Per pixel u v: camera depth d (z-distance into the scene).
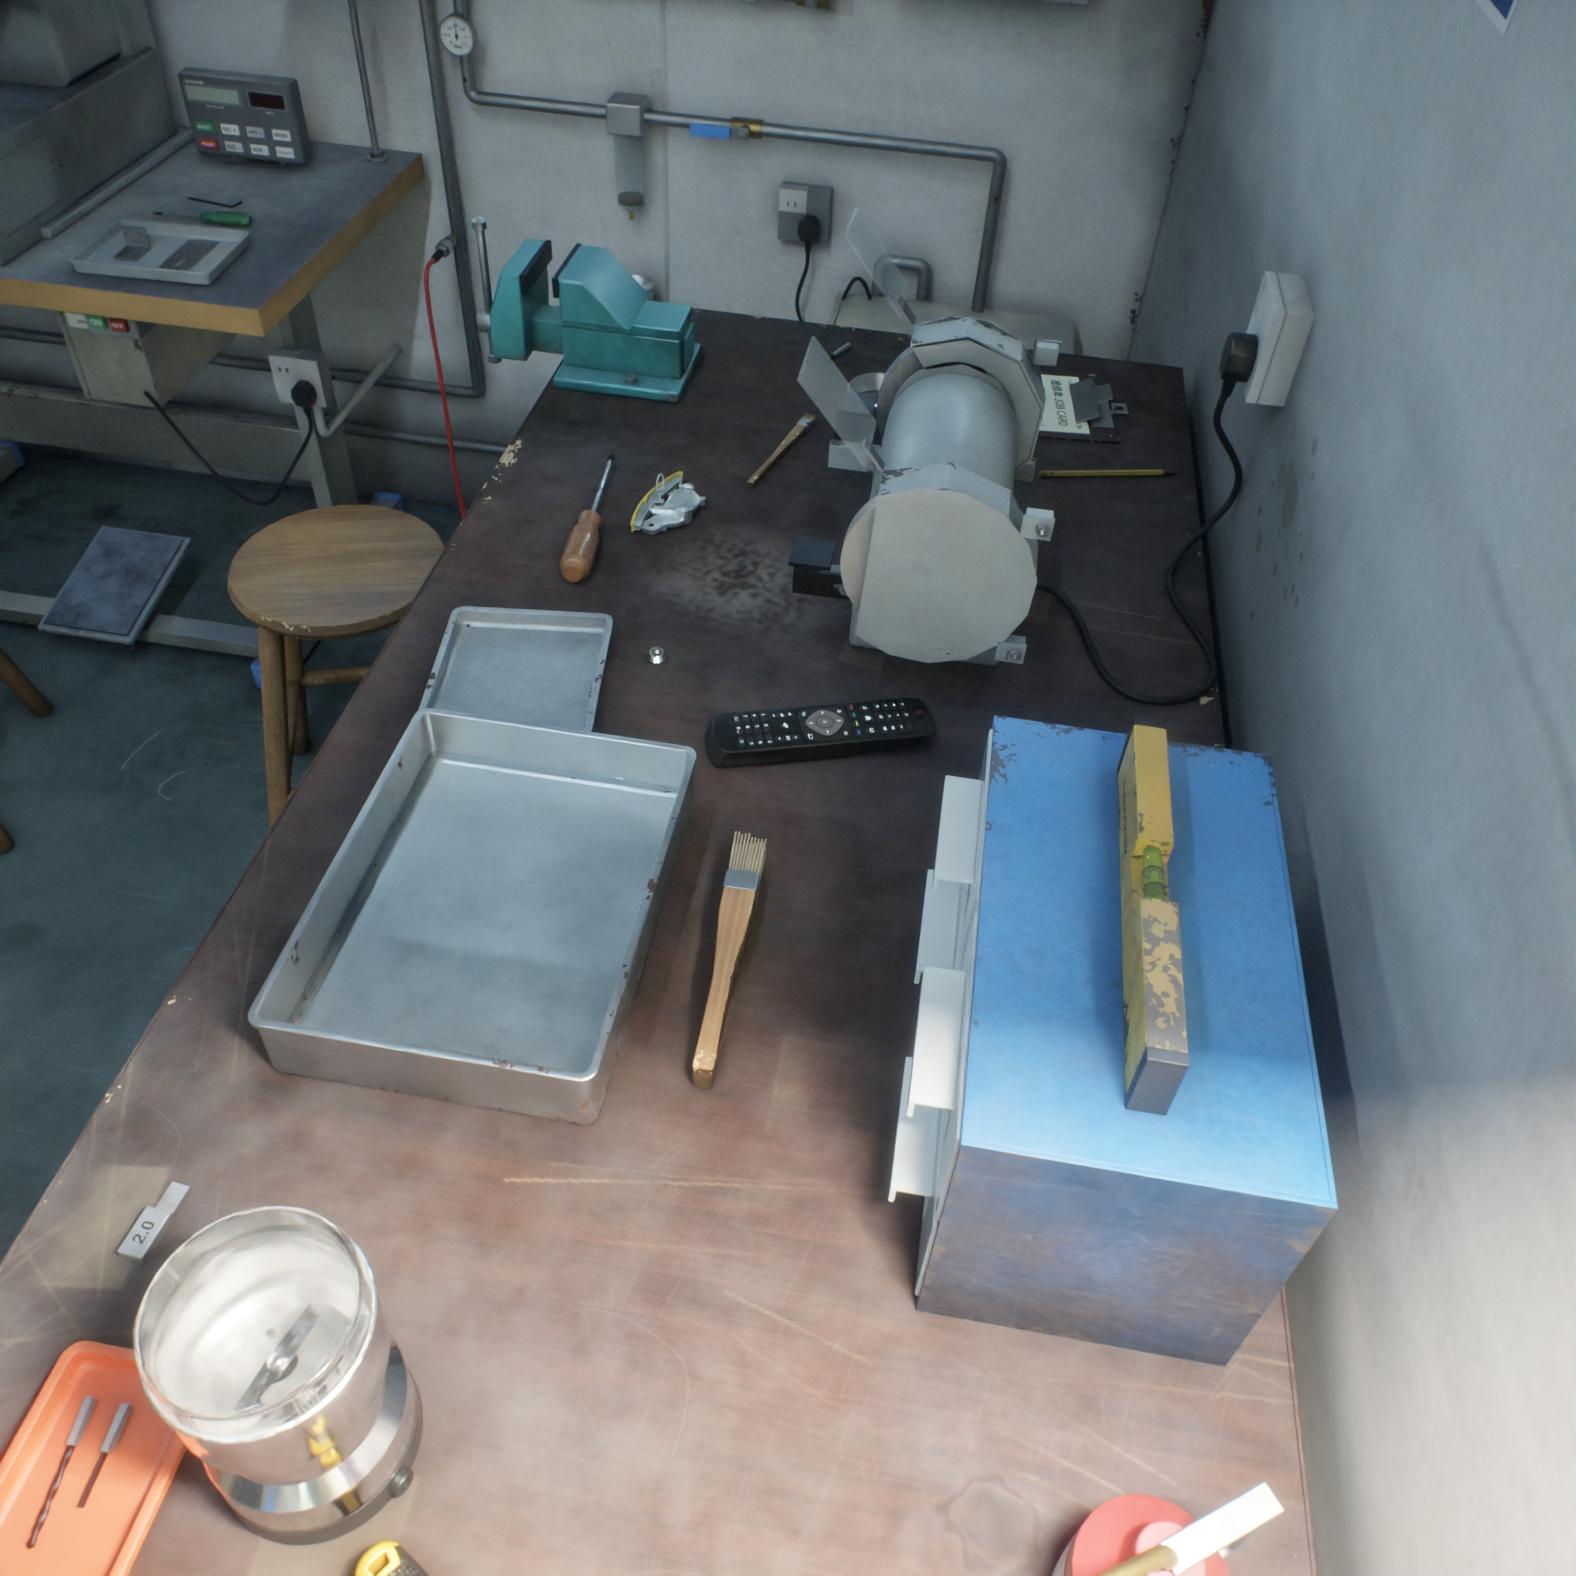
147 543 2.474
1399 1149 0.706
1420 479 0.824
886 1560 0.675
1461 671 0.719
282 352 2.232
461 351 2.576
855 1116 0.859
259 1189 0.802
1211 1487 0.708
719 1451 0.708
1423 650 0.777
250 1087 0.852
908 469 1.036
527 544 1.300
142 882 2.054
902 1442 0.716
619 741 1.017
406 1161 0.820
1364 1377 0.707
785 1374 0.739
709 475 1.407
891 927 0.974
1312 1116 0.657
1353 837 0.847
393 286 2.503
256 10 2.197
